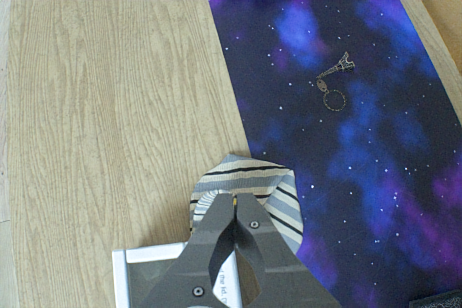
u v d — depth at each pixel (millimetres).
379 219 425
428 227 422
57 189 430
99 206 425
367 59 500
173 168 442
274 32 511
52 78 481
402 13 531
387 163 449
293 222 420
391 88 485
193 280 156
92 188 432
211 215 189
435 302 375
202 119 464
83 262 402
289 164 446
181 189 434
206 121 464
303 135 459
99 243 410
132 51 497
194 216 378
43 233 412
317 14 524
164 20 515
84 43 501
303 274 157
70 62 490
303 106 473
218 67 490
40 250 405
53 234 412
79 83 479
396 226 422
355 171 445
